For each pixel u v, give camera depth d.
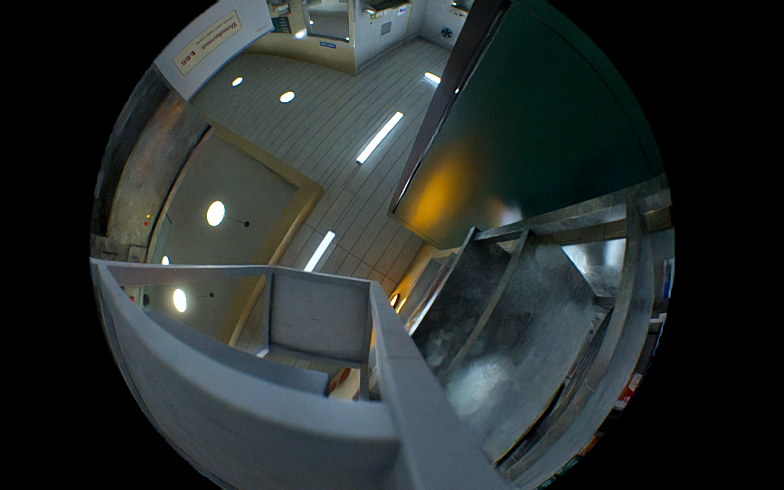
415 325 0.753
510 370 0.415
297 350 0.730
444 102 0.446
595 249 0.380
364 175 2.880
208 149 2.713
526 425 0.399
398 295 2.255
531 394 0.412
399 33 2.798
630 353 0.105
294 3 1.358
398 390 0.096
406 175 0.973
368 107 3.012
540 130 0.328
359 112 2.984
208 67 0.679
